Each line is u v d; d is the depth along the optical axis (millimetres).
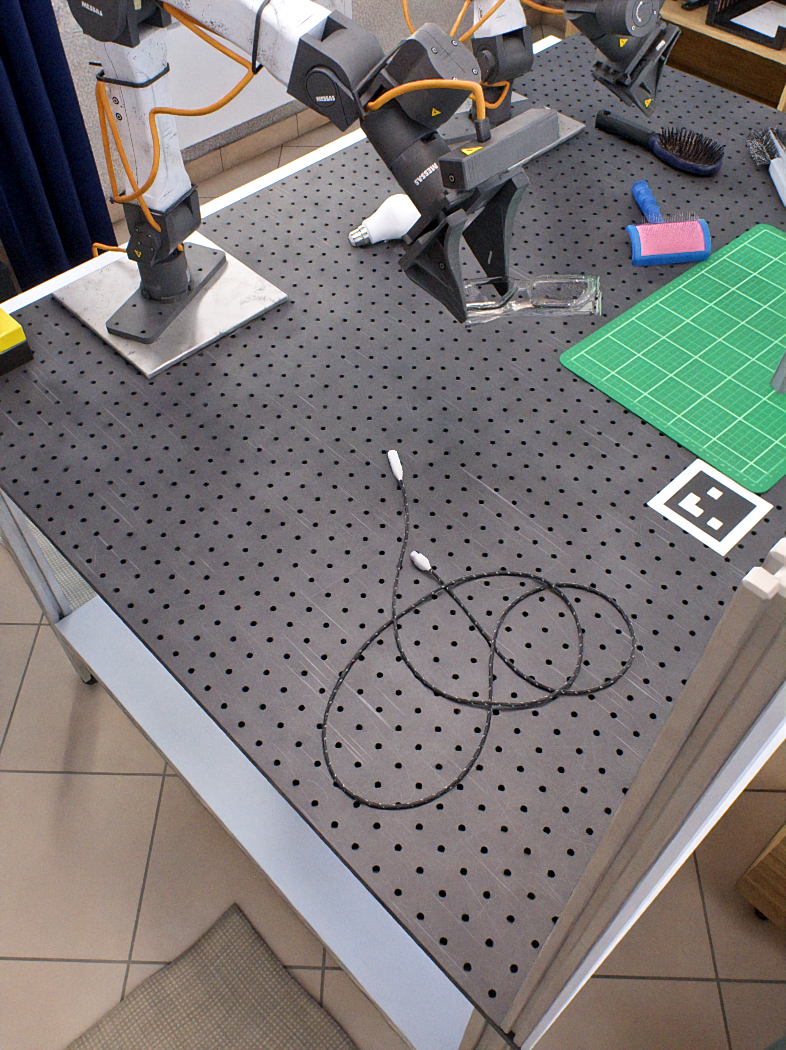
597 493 990
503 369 1116
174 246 1090
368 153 1435
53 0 2210
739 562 931
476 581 918
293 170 1409
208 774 1371
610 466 1015
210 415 1068
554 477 1005
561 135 1447
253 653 866
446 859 744
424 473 1009
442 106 793
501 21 1317
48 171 2148
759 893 1321
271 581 919
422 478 1005
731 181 1378
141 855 1523
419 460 1022
